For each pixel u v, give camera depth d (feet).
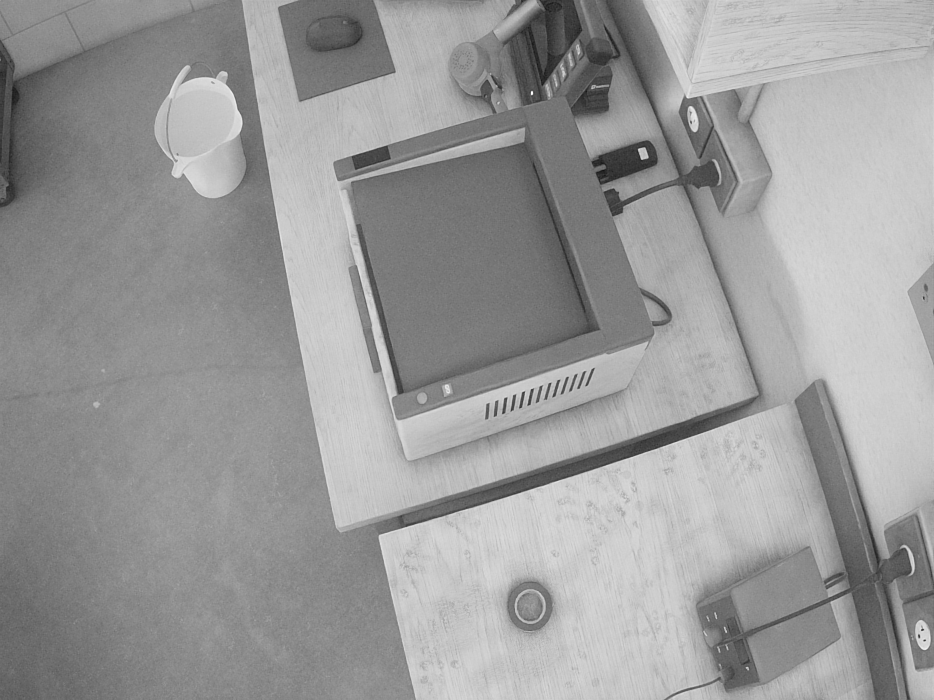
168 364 7.081
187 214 7.560
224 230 7.492
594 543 3.604
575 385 3.913
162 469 6.777
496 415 3.928
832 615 3.122
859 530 3.321
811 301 3.546
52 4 7.507
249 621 6.361
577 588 3.542
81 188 7.706
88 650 6.273
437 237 3.913
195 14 8.374
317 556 6.525
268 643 6.302
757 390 4.287
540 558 3.590
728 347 4.369
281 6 5.194
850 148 2.923
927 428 2.763
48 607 6.387
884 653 3.182
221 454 6.812
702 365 4.340
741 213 3.914
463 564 3.591
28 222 7.608
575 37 4.377
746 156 3.661
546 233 3.970
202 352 7.110
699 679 3.388
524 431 4.251
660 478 3.689
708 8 1.812
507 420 4.071
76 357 7.124
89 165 7.791
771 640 3.103
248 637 6.319
